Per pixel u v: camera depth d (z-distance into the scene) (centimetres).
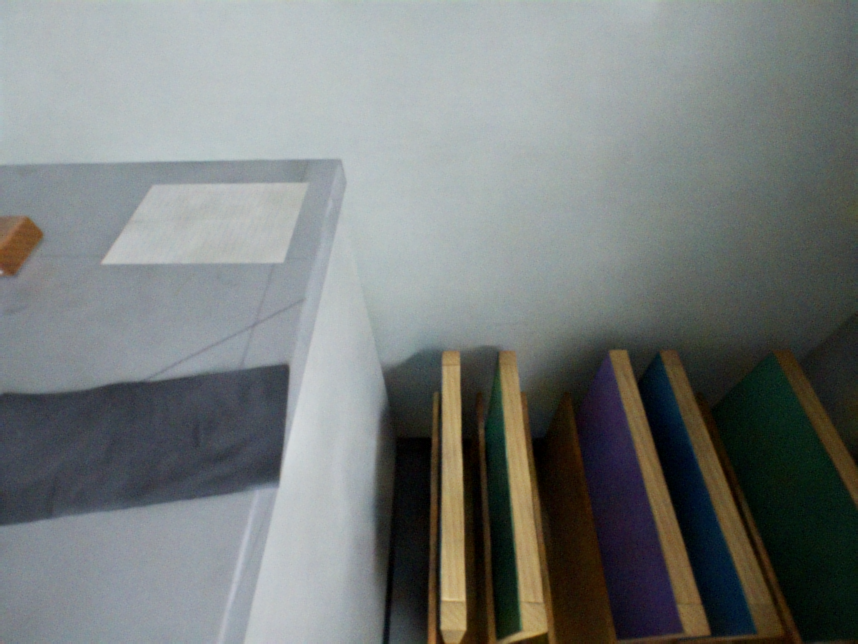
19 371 35.2
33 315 38.7
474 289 71.0
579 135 49.9
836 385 77.8
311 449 43.2
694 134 49.6
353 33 42.1
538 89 46.0
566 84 45.5
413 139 50.6
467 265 66.7
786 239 61.6
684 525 67.0
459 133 49.9
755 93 46.0
